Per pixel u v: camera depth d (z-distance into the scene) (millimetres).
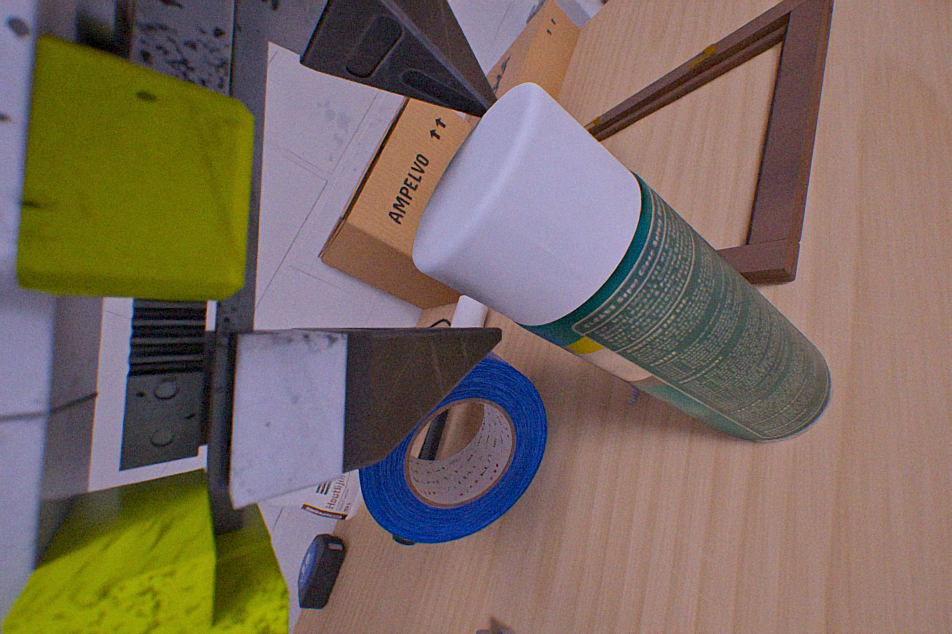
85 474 55
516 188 75
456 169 110
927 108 170
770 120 228
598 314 97
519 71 540
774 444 162
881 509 129
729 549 158
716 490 172
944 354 133
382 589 368
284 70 597
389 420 71
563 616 205
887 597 120
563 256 85
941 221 149
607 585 193
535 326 109
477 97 106
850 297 162
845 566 130
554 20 590
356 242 439
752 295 122
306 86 613
